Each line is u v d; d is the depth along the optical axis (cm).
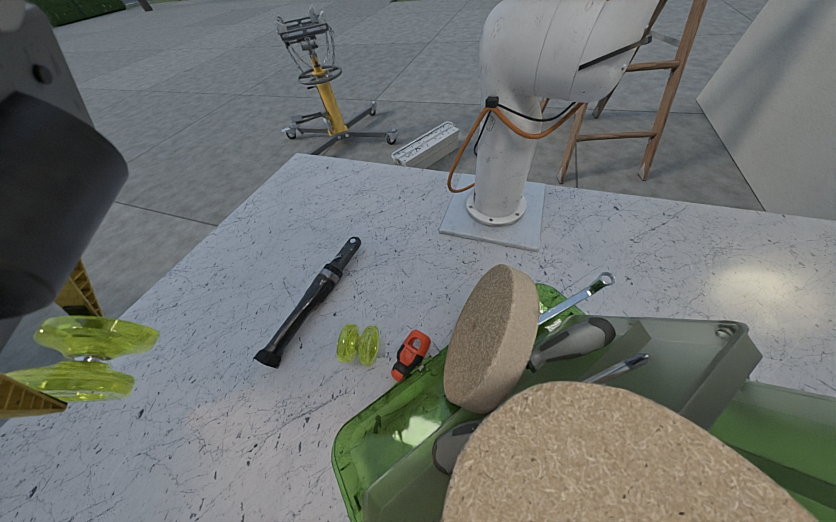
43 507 30.7
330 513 27.9
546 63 27.1
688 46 120.0
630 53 24.9
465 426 20.4
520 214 48.9
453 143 189.7
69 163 8.3
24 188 7.2
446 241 49.5
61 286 7.9
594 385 13.3
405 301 42.5
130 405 36.9
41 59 8.9
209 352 40.6
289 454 31.4
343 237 52.9
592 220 49.0
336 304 43.5
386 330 39.8
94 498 30.7
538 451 11.9
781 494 9.7
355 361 37.4
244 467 31.1
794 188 121.0
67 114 8.8
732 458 10.5
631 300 38.8
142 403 36.9
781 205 125.0
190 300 47.1
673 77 128.9
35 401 13.1
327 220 56.5
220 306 45.6
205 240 56.6
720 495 9.9
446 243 49.2
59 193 7.9
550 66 27.1
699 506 9.8
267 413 34.4
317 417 33.6
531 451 11.9
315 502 28.5
